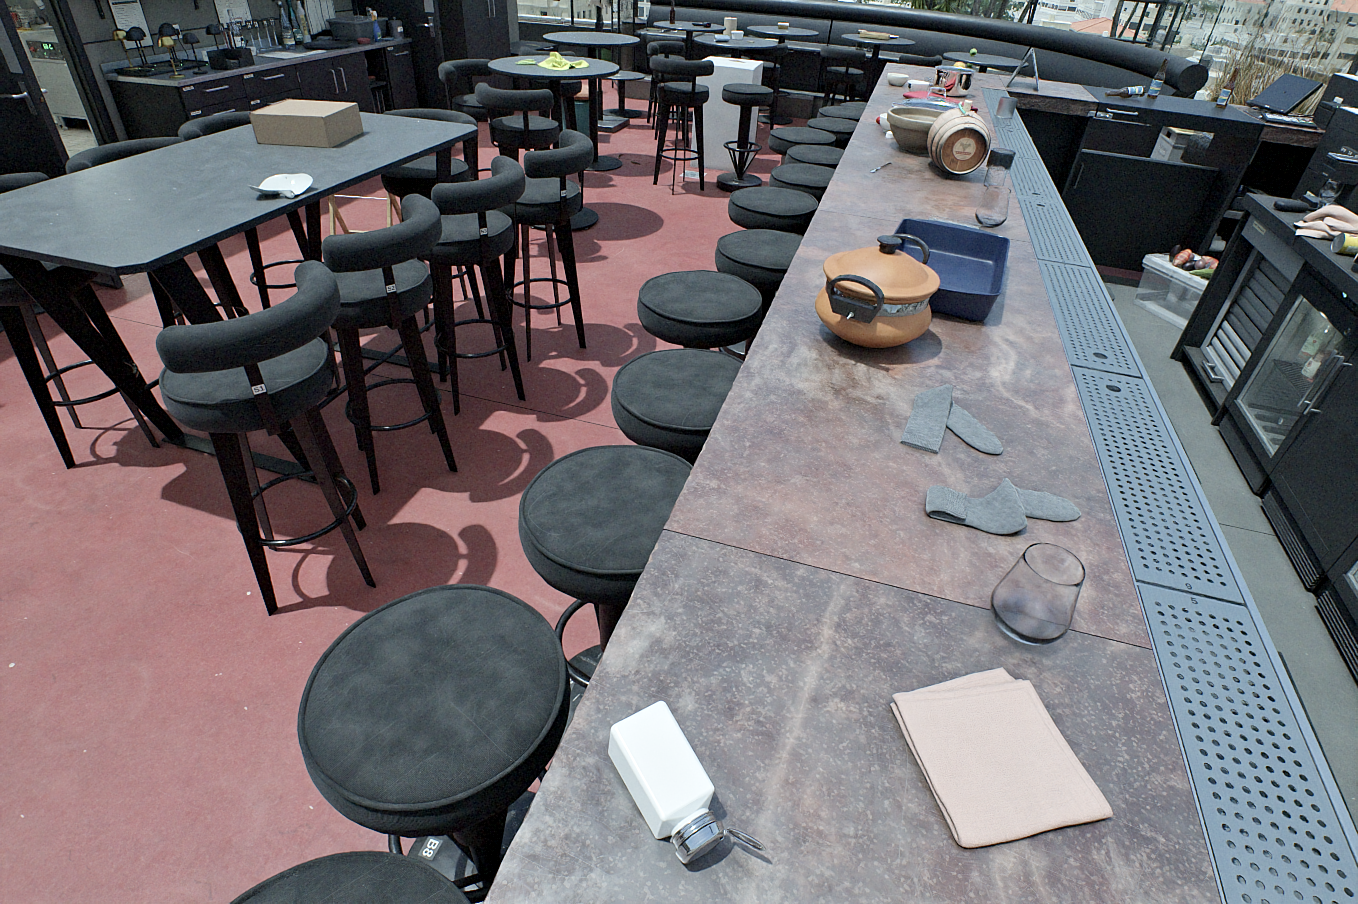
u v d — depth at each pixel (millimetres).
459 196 2399
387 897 821
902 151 2664
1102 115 3997
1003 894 573
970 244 1741
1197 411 3346
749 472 1017
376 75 5851
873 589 845
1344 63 4067
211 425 1677
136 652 1967
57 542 2289
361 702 1027
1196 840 614
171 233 1864
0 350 3258
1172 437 1151
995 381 1268
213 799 1651
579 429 2965
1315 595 2381
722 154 6237
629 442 2908
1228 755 686
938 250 1776
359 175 2352
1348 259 2552
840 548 899
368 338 3510
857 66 8136
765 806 626
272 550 2318
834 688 730
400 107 6059
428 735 992
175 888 1489
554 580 1328
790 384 1221
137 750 1735
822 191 3366
